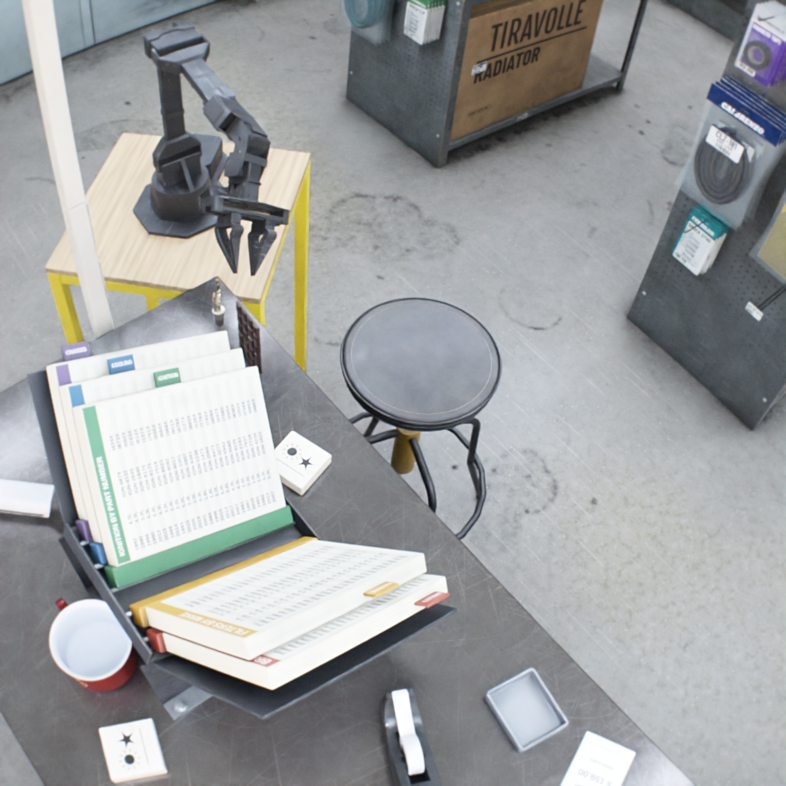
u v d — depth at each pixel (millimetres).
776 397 2591
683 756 2040
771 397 2581
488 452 2587
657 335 2892
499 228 3195
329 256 3028
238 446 1159
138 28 3942
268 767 1053
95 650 1119
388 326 1872
